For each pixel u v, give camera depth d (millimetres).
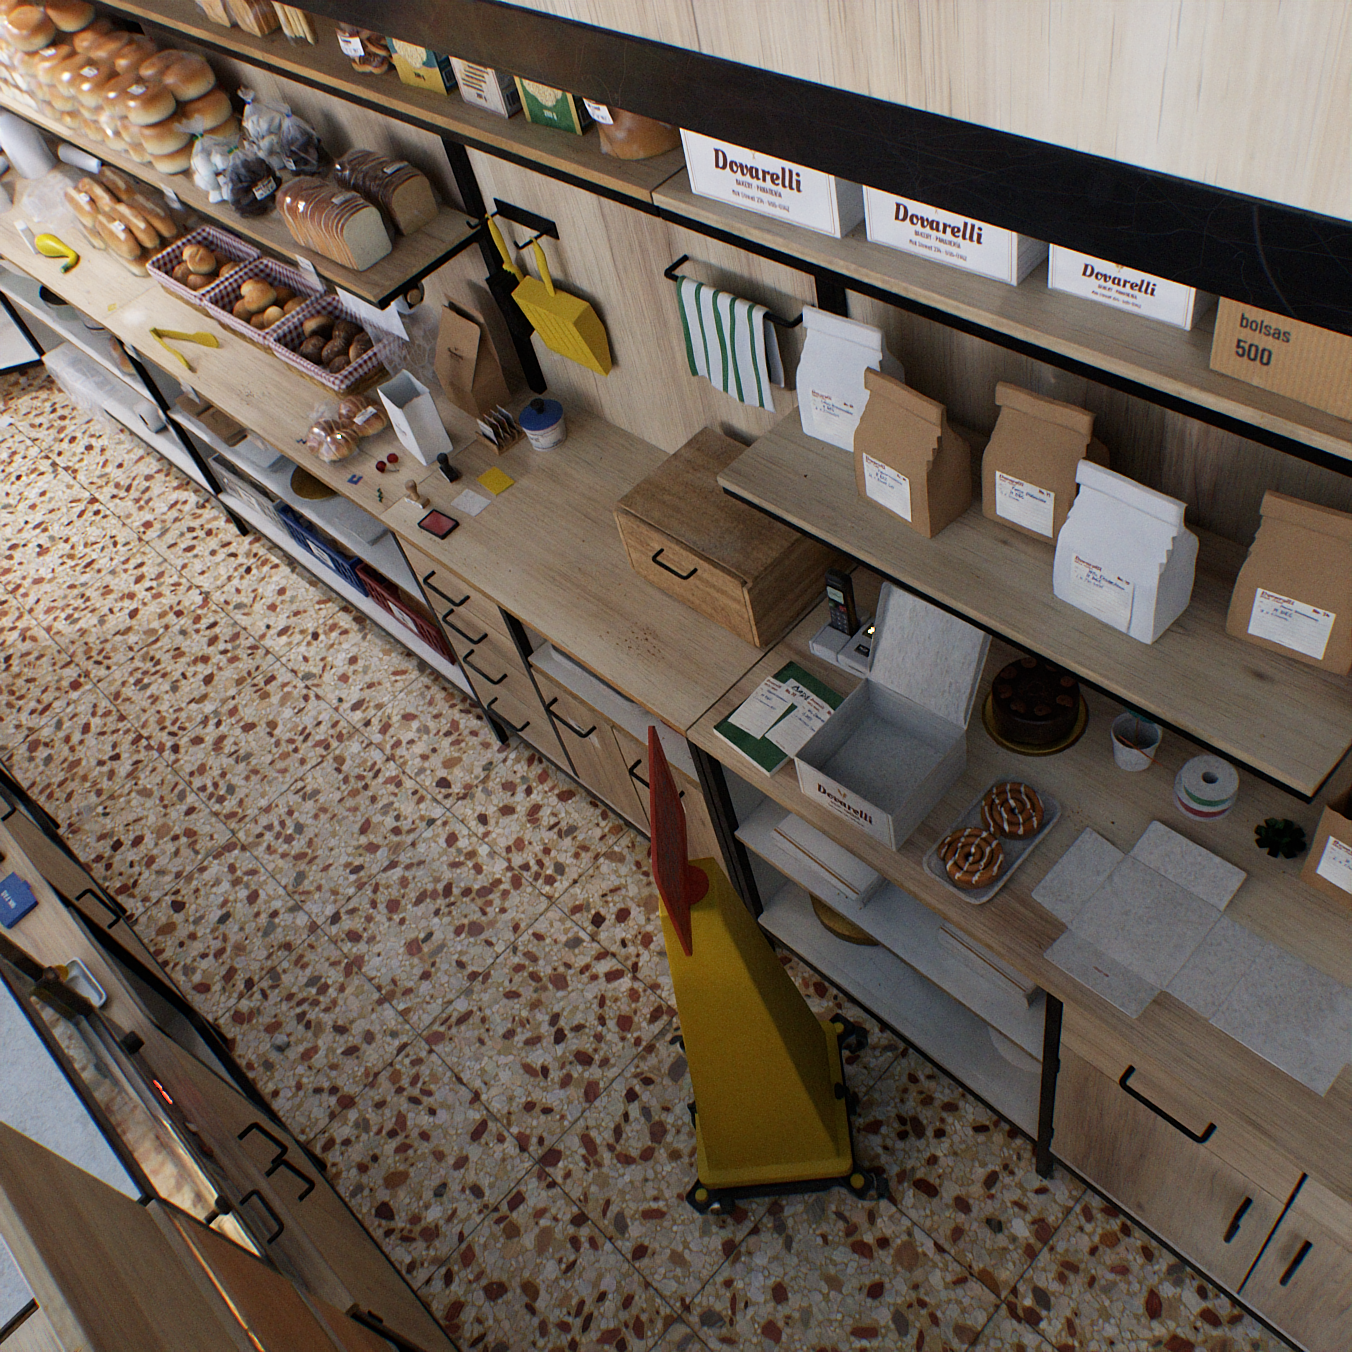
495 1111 2871
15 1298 1396
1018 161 580
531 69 811
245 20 2205
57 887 2596
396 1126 2900
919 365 1976
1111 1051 1880
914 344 1952
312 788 3587
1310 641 1524
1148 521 1529
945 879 1994
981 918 1946
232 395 3295
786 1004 2287
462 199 2708
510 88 1816
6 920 2339
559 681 2729
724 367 2264
